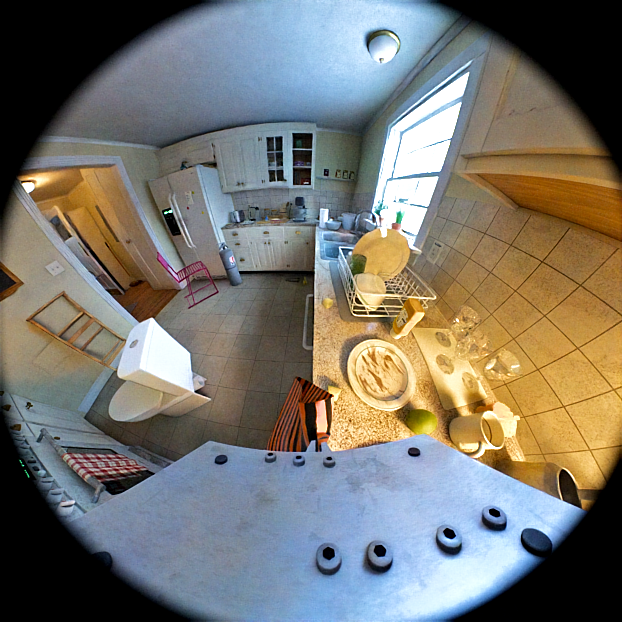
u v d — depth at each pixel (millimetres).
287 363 1256
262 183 1508
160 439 604
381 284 441
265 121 971
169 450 575
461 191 358
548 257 142
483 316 342
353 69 332
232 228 1684
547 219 126
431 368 349
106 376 729
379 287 423
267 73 357
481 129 88
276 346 1377
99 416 496
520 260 213
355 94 557
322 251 932
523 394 186
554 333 137
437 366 354
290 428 168
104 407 565
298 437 131
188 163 1100
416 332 451
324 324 458
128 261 1763
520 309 223
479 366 339
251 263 2149
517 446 153
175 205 1160
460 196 369
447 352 391
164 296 1812
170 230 1412
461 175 189
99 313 719
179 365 654
